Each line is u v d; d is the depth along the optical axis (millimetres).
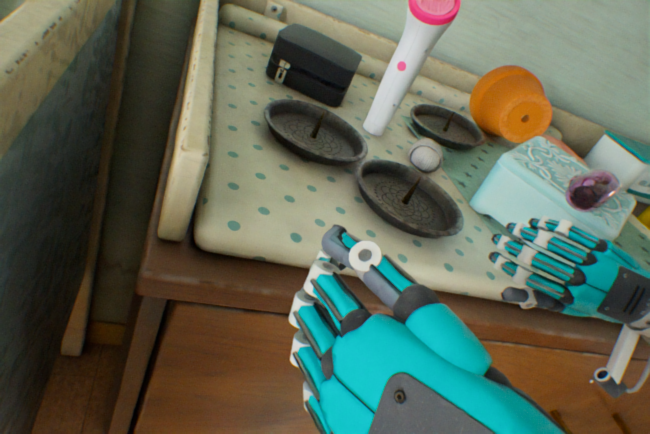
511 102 616
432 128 602
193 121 280
